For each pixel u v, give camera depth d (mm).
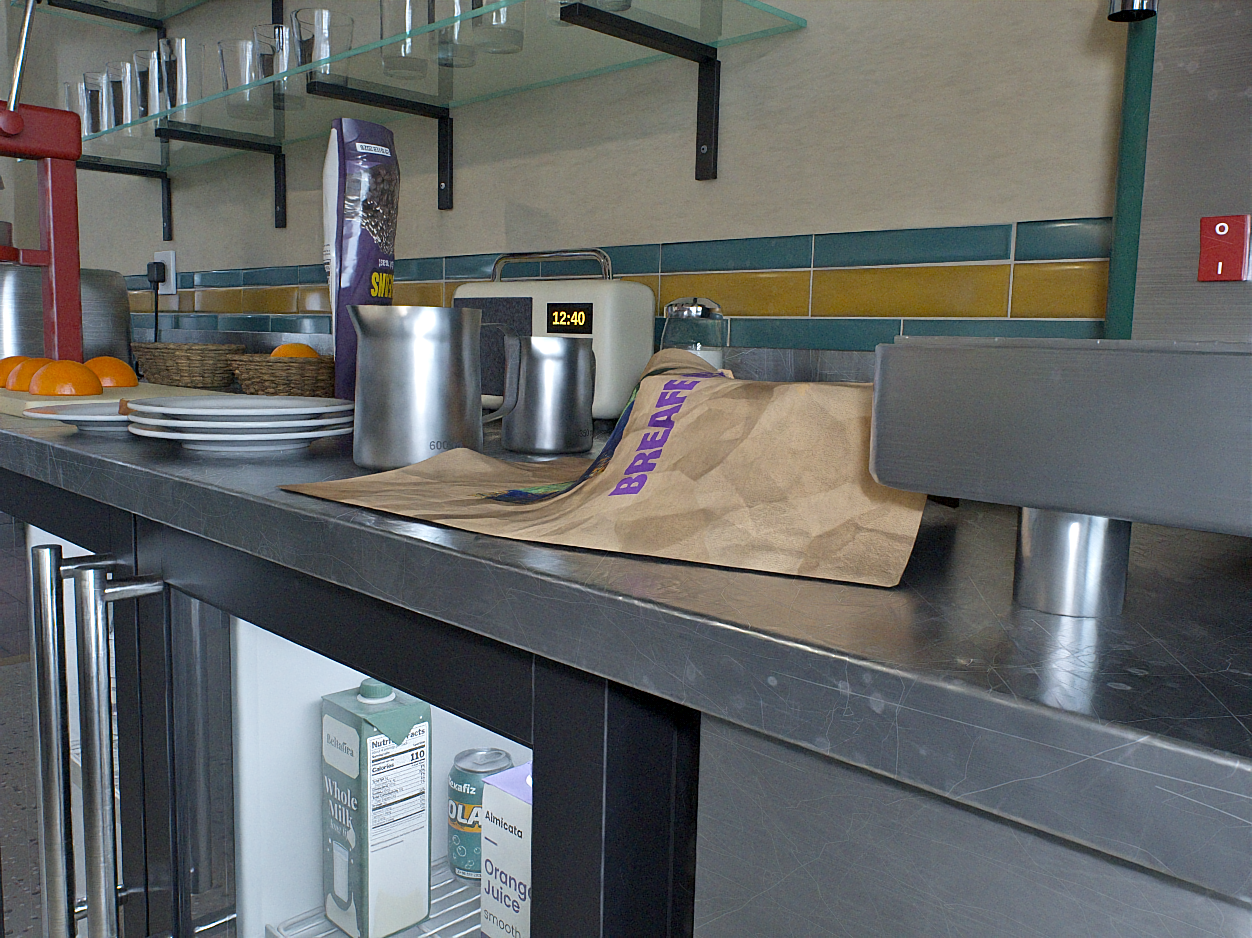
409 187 1480
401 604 507
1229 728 273
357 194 1137
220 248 1909
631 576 429
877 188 962
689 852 525
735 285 1086
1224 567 476
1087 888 301
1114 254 536
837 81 984
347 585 542
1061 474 328
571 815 487
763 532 462
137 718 867
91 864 793
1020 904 316
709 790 401
